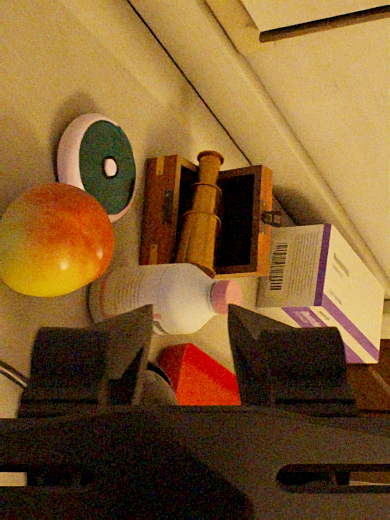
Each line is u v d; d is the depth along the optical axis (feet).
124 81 2.406
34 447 0.554
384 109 2.745
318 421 0.551
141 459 0.557
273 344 0.683
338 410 0.629
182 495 0.564
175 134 2.631
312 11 2.305
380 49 2.502
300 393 0.649
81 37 2.244
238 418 0.547
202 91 2.747
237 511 0.547
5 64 1.984
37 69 2.082
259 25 2.398
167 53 2.726
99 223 1.864
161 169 2.440
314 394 0.647
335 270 3.036
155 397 1.915
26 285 1.819
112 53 2.362
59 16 2.168
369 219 3.378
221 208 2.583
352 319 3.158
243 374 0.837
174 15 2.455
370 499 0.567
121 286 2.146
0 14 1.979
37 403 0.639
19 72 2.024
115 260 2.318
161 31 2.529
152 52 2.543
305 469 0.615
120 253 2.340
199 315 2.079
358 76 2.629
